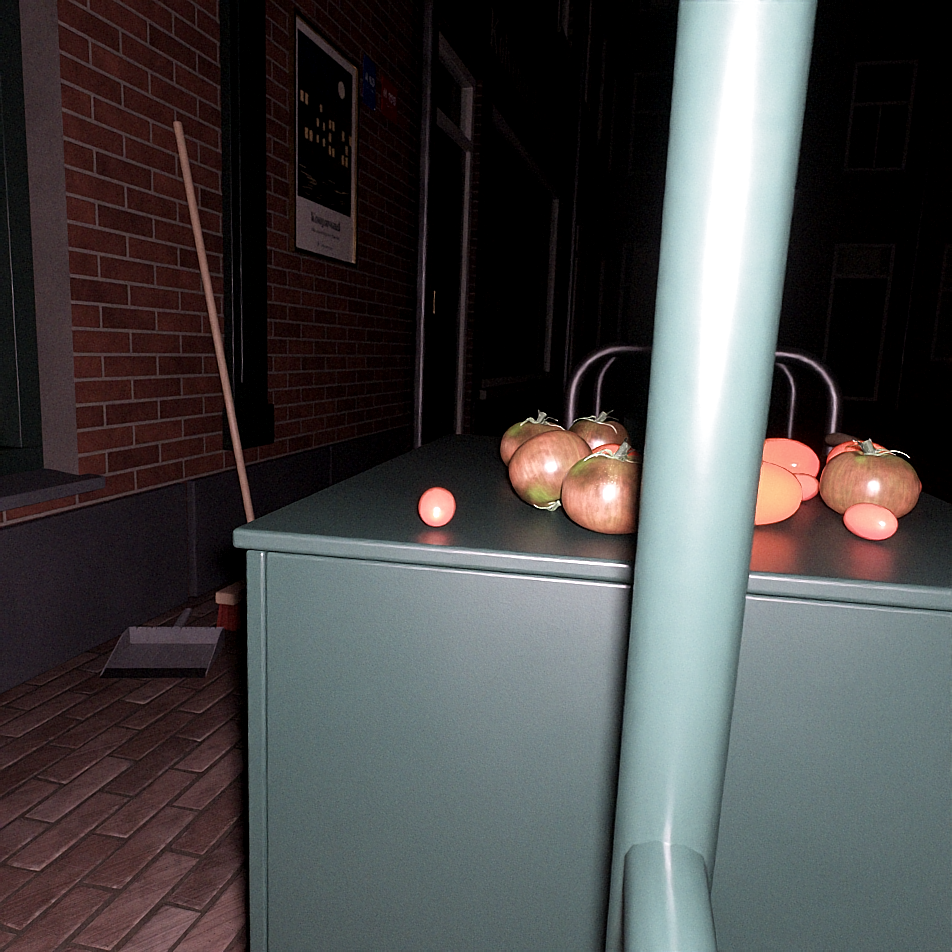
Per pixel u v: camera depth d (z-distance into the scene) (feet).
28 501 5.742
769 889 1.613
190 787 4.639
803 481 2.227
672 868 0.944
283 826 1.805
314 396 10.477
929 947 1.571
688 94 0.794
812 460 2.413
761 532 1.850
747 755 1.579
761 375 0.847
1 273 6.035
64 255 6.135
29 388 6.264
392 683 1.699
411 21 12.856
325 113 10.089
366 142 11.481
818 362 7.679
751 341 0.826
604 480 1.680
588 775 1.648
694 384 0.844
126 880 3.818
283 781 1.786
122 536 6.848
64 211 6.075
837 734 1.539
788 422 10.596
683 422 0.858
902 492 1.935
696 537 0.880
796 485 1.849
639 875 0.951
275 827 1.809
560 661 1.621
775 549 1.686
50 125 5.993
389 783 1.737
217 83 7.834
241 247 8.234
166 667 6.256
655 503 0.904
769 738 1.566
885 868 1.563
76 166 6.132
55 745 5.054
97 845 4.068
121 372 6.809
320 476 10.625
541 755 1.661
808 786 1.566
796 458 2.415
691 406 0.850
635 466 1.701
